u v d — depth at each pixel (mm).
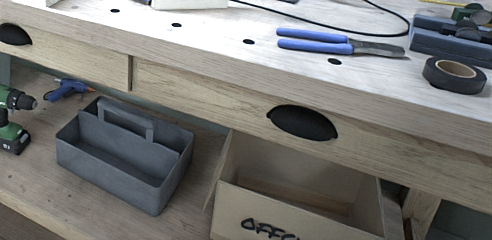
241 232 930
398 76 535
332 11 730
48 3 743
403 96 494
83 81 1741
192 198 1124
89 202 1111
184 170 1186
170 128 1258
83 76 831
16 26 878
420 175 565
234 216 930
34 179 1184
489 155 465
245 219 909
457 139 476
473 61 557
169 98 739
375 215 889
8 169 1219
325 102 540
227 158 1044
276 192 1124
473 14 666
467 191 542
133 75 782
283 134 649
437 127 482
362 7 748
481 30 597
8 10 792
